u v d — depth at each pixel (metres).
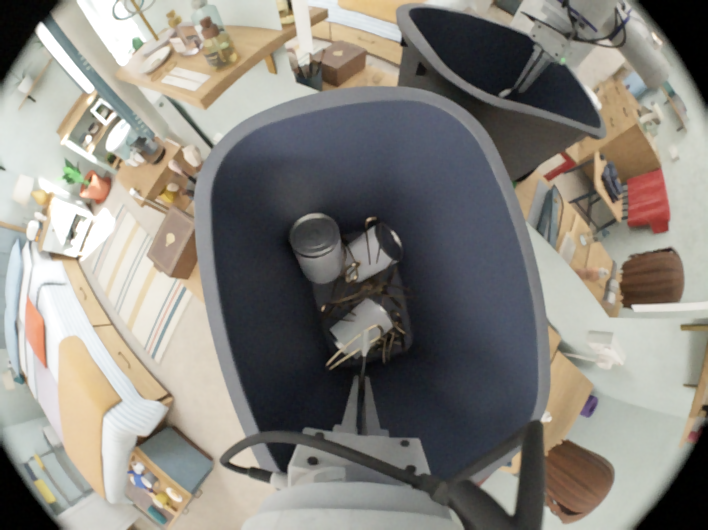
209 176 0.167
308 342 0.372
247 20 0.218
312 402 0.285
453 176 0.234
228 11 0.200
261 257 0.260
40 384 0.536
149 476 0.635
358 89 0.179
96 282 1.268
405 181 0.322
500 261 0.196
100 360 0.830
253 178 0.224
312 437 0.085
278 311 0.276
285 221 0.352
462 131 0.185
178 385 1.202
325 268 0.394
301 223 0.381
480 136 0.175
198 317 1.262
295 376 0.263
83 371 0.638
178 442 1.033
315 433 0.122
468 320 0.274
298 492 0.062
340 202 0.377
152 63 0.217
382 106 0.186
